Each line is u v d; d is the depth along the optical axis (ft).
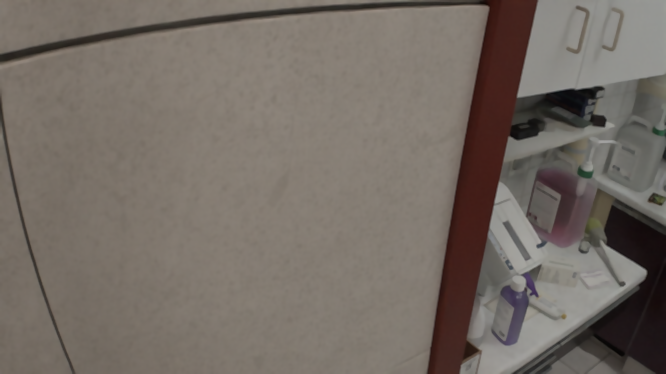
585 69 4.426
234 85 1.671
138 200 1.544
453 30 2.321
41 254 1.297
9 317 1.239
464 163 2.757
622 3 4.399
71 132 1.268
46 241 1.302
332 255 2.366
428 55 2.282
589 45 4.315
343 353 2.708
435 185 2.692
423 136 2.480
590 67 4.468
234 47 1.609
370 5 2.027
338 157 2.161
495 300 5.210
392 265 2.709
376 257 2.594
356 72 2.043
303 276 2.282
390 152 2.369
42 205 1.257
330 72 1.952
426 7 2.165
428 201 2.705
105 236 1.483
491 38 2.464
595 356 8.907
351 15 1.905
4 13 0.954
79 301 1.465
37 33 1.064
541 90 4.109
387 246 2.620
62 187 1.299
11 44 1.008
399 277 2.792
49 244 1.314
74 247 1.396
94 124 1.323
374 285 2.670
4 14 0.955
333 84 1.987
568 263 5.618
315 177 2.114
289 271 2.208
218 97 1.642
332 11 1.870
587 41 4.276
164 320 1.791
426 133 2.486
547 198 6.086
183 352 1.914
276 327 2.275
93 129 1.326
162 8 1.355
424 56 2.268
